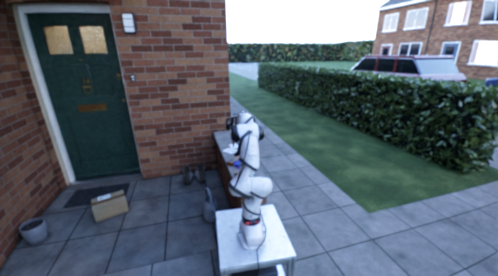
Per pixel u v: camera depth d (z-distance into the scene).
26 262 1.752
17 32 2.179
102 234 2.047
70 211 2.353
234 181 1.287
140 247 1.906
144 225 2.153
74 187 2.784
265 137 4.371
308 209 2.350
